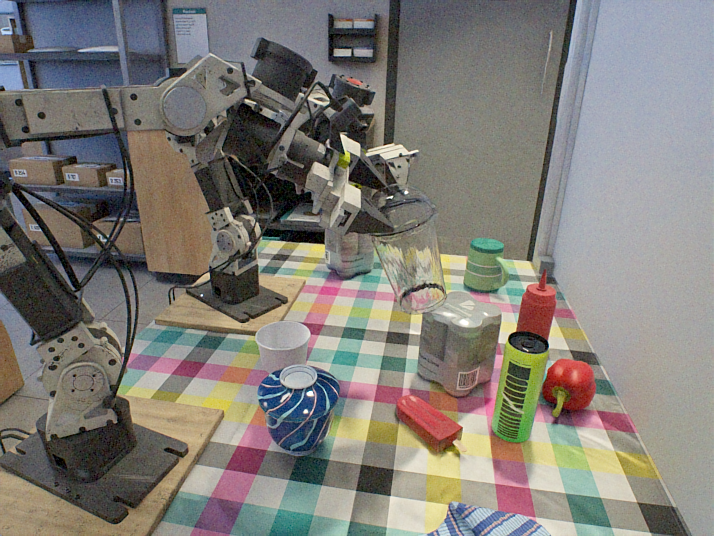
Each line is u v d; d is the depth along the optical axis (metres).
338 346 0.891
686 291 0.594
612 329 0.817
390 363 0.843
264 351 0.789
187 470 0.597
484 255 1.086
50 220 2.855
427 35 2.518
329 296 1.083
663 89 0.696
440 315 0.740
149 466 0.584
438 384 0.790
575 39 1.047
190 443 0.636
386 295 1.094
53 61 2.866
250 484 0.592
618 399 0.758
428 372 0.781
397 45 2.558
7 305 2.450
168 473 0.587
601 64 0.977
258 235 0.977
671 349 0.618
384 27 2.533
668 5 0.695
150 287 2.687
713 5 0.575
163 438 0.629
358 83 0.757
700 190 0.580
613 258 0.840
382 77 2.633
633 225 0.768
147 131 2.358
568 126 1.127
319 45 2.616
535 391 0.631
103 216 3.049
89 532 0.507
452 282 1.166
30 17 2.780
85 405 0.536
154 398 0.741
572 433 0.685
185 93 0.464
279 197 2.987
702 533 0.510
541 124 2.606
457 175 2.783
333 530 0.535
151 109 0.464
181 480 0.583
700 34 0.602
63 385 0.512
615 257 0.831
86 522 0.518
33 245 0.503
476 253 1.096
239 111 0.519
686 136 0.622
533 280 1.186
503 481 0.603
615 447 0.660
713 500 0.498
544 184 2.725
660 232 0.675
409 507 0.565
